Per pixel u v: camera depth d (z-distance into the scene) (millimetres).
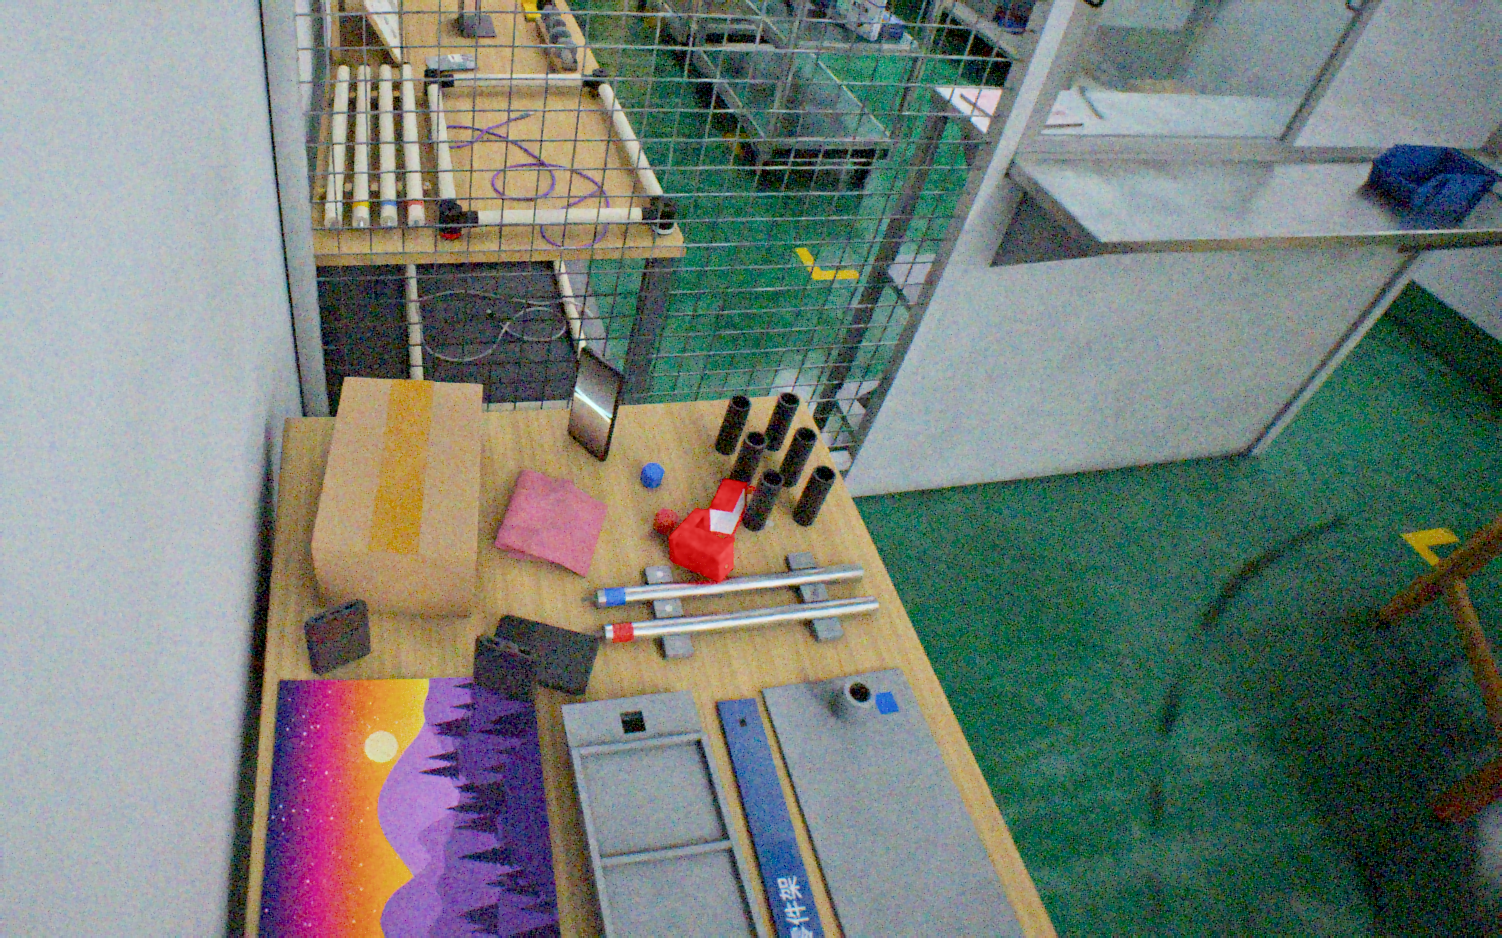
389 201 1316
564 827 715
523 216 1431
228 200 879
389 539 835
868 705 756
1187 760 1349
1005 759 1377
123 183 517
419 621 888
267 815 720
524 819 718
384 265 2163
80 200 439
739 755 760
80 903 366
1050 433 1801
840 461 1774
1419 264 1541
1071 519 1800
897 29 2670
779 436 1061
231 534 821
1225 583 1643
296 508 1005
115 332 494
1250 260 1513
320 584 868
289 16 1111
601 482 1042
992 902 641
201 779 624
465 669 844
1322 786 1292
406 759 763
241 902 732
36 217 380
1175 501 1828
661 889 646
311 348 1464
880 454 1785
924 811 707
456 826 713
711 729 787
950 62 3913
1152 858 1224
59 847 350
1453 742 1333
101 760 414
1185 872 1202
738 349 2278
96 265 463
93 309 456
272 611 893
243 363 942
